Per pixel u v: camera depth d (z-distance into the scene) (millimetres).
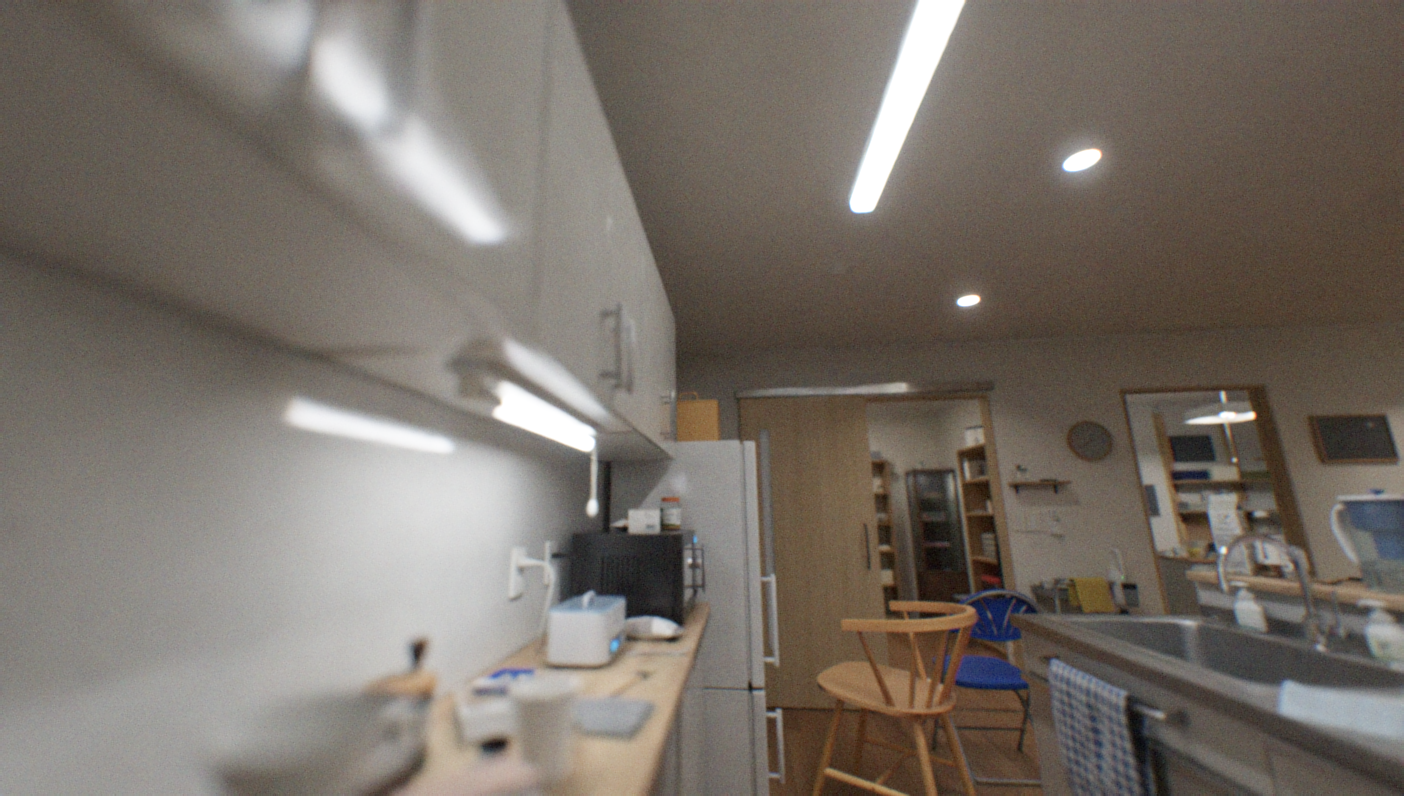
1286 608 1508
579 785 647
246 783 298
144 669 488
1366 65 1377
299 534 664
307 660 670
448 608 992
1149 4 1205
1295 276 2631
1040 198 1951
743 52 1320
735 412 3690
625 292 1237
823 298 2846
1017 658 3208
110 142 300
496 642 1177
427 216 443
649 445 1659
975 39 1290
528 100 677
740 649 1955
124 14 225
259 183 338
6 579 399
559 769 657
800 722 2990
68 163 318
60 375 435
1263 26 1262
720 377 3759
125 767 471
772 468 3527
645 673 1071
